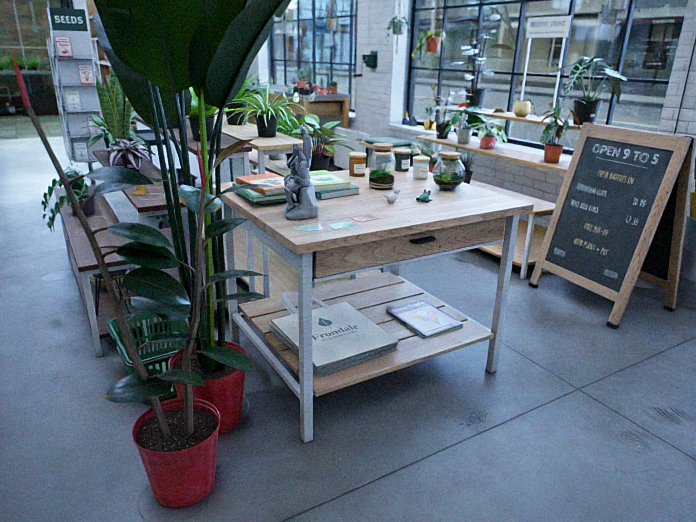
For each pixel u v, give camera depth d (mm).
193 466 1520
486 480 1709
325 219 1761
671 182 2483
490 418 2002
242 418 1970
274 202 1936
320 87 6269
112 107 2861
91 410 1994
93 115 3160
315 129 2678
